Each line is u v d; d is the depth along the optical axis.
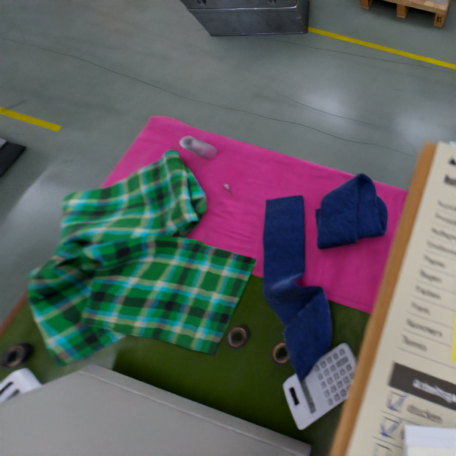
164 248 0.342
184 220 0.340
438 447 0.102
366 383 0.119
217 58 1.507
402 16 1.649
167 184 0.365
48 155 1.274
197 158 0.395
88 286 0.319
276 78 1.473
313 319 0.304
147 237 0.325
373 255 0.356
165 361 0.308
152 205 0.363
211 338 0.314
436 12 1.551
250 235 0.360
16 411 0.220
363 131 1.377
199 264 0.342
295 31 1.573
